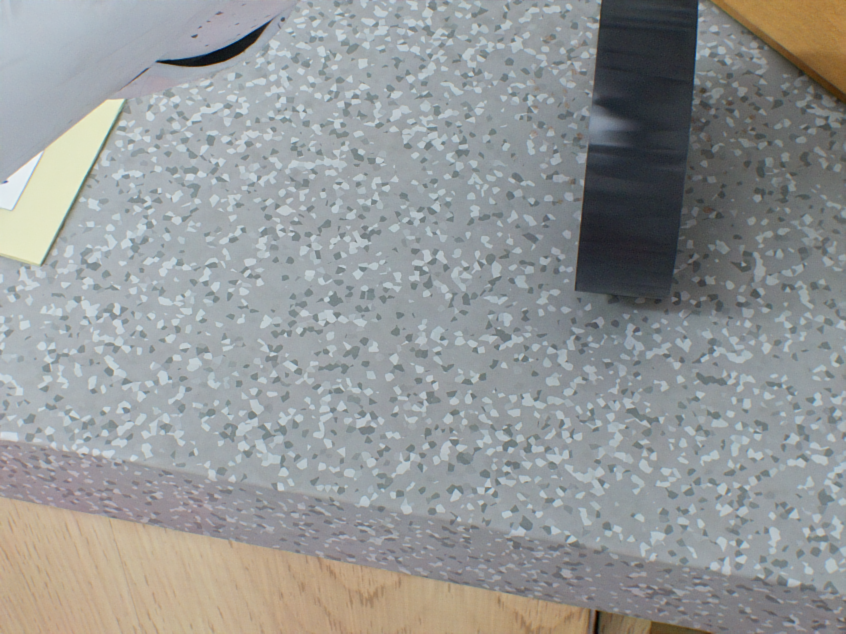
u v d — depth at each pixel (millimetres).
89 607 798
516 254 625
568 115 651
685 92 552
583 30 668
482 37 668
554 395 600
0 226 634
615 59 556
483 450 592
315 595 743
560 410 598
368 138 649
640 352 607
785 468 586
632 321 612
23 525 748
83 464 602
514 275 621
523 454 591
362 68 663
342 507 588
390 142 648
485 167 642
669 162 552
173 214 636
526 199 635
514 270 622
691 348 607
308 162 645
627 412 597
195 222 635
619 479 586
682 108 551
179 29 308
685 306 614
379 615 746
